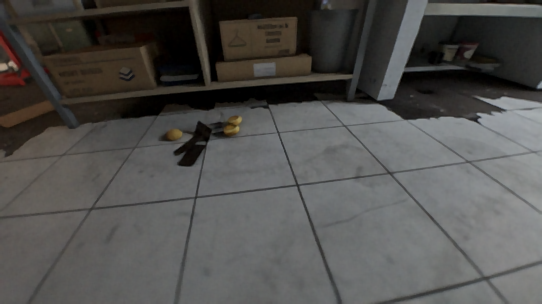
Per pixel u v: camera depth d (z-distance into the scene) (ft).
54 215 1.786
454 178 1.932
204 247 1.493
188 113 3.549
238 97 4.139
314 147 2.500
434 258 1.323
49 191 2.055
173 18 4.379
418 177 1.975
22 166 2.458
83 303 1.198
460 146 2.364
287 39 3.155
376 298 1.161
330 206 1.748
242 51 3.148
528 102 3.353
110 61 2.836
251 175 2.131
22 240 1.573
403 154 2.295
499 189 1.774
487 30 4.414
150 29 4.450
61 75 2.858
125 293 1.246
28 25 8.383
